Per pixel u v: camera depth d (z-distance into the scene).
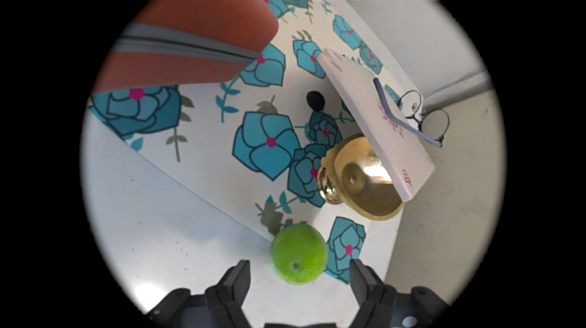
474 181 0.306
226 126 0.189
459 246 0.265
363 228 0.256
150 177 0.149
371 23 0.452
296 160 0.223
